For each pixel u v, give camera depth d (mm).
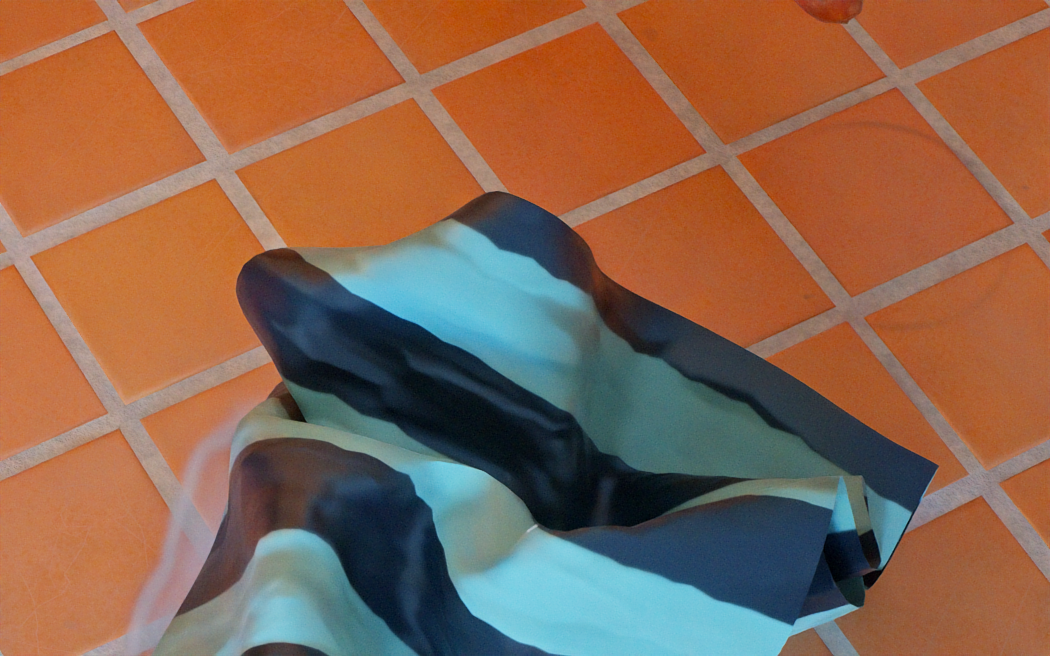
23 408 643
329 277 588
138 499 630
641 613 547
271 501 561
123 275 661
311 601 548
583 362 594
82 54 696
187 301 657
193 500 630
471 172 676
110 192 674
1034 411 638
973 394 641
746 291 656
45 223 669
